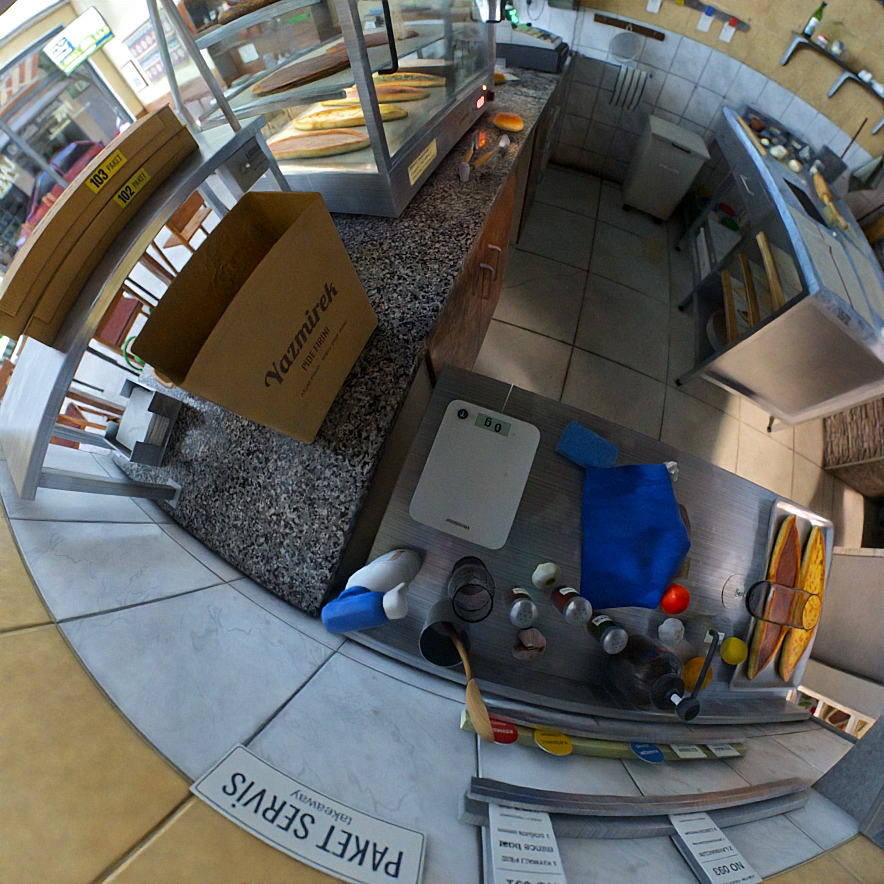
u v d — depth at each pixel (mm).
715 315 1240
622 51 870
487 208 560
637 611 423
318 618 408
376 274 529
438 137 530
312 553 417
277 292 267
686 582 425
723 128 949
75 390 873
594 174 1862
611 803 141
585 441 471
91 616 155
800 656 318
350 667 319
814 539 382
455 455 492
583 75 1142
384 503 722
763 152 674
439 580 463
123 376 1718
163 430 473
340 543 420
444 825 129
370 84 281
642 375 1432
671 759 217
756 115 733
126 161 200
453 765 202
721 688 357
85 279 233
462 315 758
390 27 208
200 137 313
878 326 449
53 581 147
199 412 490
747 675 345
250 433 470
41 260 160
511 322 1545
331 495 437
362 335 470
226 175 324
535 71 835
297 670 270
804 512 404
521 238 1695
